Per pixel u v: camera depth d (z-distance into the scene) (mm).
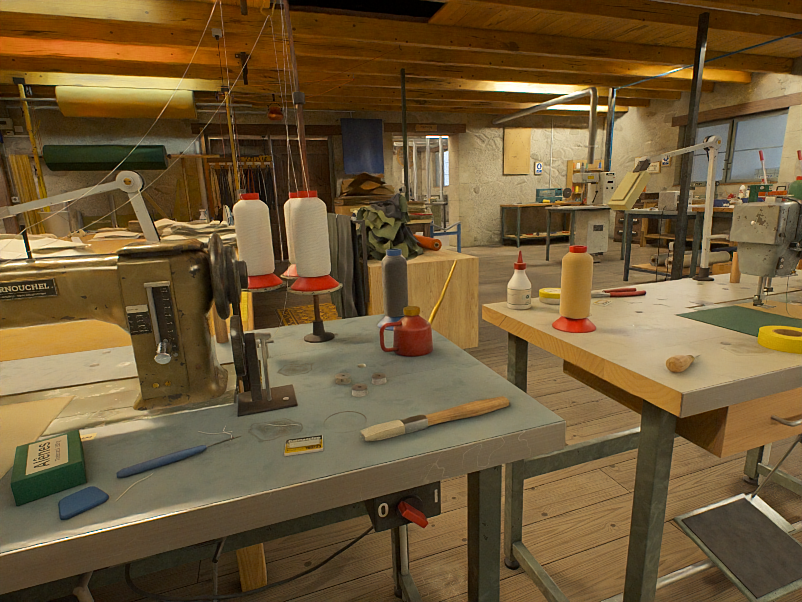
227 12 3972
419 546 1429
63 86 5519
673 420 761
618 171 9555
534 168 9450
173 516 435
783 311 1028
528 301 1130
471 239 9310
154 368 654
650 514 795
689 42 5487
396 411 623
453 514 1566
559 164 9640
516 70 6233
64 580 940
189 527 442
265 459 519
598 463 1825
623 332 927
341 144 8037
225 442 559
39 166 5706
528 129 9175
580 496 1633
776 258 972
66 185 6815
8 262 615
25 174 5677
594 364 816
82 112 5620
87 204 6955
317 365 807
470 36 4743
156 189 7224
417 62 5222
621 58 5416
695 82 4167
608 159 7163
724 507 1354
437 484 551
